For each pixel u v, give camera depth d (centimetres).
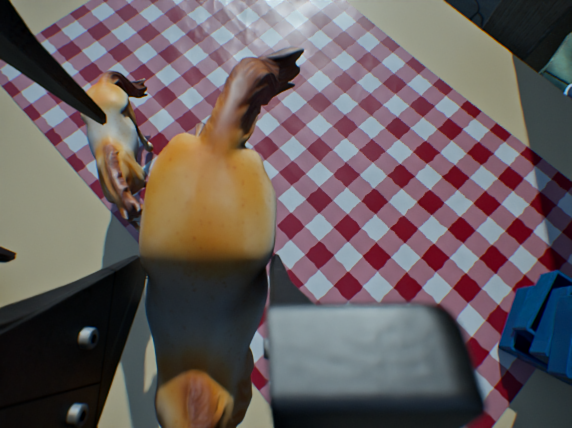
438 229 49.5
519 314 43.7
